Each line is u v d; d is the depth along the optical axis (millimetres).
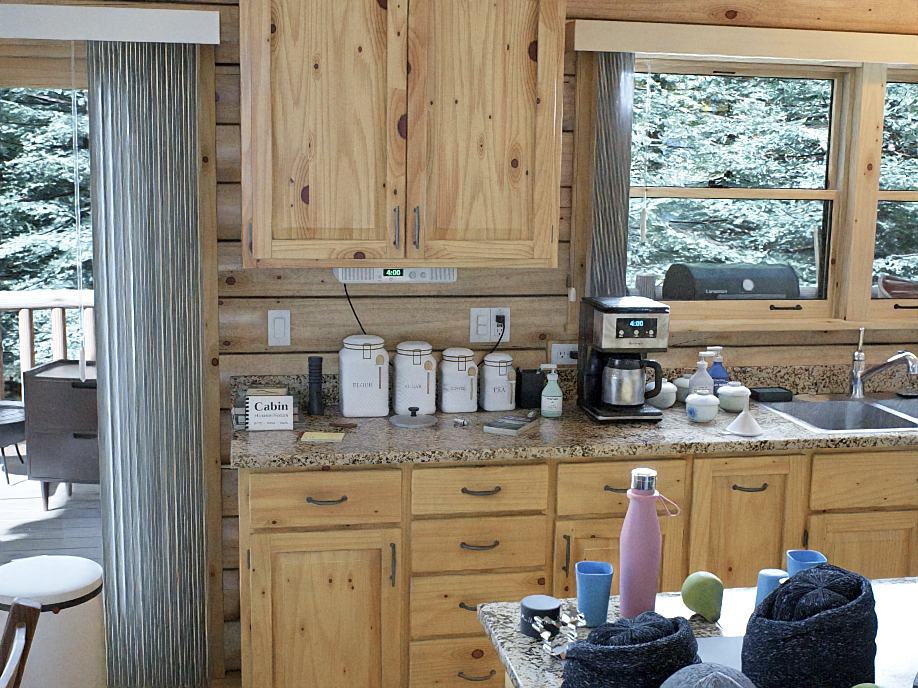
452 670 3293
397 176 3314
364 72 3251
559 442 3262
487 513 3259
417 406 3572
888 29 3890
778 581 1943
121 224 3408
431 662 3277
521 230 3417
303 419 3428
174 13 3280
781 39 3659
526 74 3340
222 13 3465
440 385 3638
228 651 3781
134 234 3411
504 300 3786
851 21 3852
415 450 3145
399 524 3214
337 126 3261
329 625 3202
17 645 1571
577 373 3685
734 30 3624
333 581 3184
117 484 3502
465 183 3357
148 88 3328
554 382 3567
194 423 3501
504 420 3448
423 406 3575
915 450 3474
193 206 3397
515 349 3834
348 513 3158
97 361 3427
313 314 3661
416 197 3334
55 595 2910
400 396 3562
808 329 3953
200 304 3447
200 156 3413
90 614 2995
